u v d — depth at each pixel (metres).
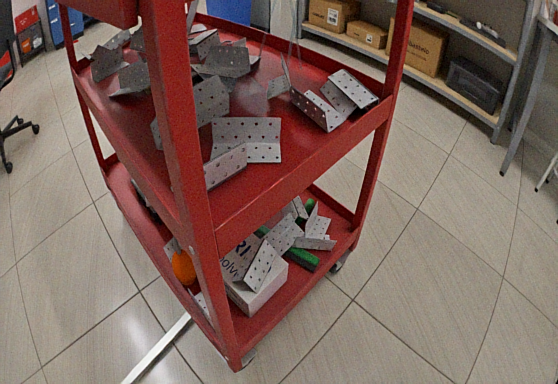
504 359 0.633
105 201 1.058
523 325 0.694
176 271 0.617
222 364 0.702
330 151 0.421
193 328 0.765
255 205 0.343
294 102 0.524
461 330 0.733
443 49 1.548
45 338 0.661
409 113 1.519
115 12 0.169
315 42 2.145
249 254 0.640
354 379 0.674
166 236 0.750
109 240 0.940
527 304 0.745
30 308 0.715
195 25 0.853
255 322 0.611
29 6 2.290
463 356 0.675
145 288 0.834
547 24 0.661
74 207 1.030
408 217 1.038
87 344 0.685
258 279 0.601
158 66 0.179
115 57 0.668
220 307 0.393
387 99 0.501
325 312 0.808
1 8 0.803
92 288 0.811
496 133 1.348
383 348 0.727
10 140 1.380
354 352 0.726
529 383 0.543
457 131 1.443
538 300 0.743
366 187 0.670
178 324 0.748
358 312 0.805
